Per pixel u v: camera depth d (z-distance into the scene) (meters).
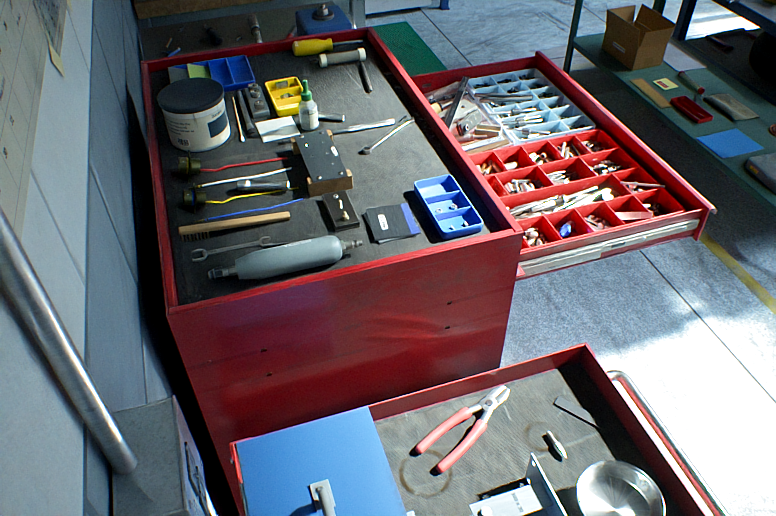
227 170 0.992
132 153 1.077
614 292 2.188
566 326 2.082
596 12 3.871
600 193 1.121
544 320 2.102
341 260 0.843
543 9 3.908
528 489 0.825
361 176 0.976
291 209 0.921
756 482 1.682
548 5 3.951
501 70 1.426
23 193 0.413
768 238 2.378
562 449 0.911
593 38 3.113
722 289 2.192
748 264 2.279
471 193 0.943
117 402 0.566
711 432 1.793
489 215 0.906
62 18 0.706
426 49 3.515
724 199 2.549
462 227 0.884
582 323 2.090
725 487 1.673
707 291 2.186
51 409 0.388
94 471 0.448
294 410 0.952
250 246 0.862
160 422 0.512
